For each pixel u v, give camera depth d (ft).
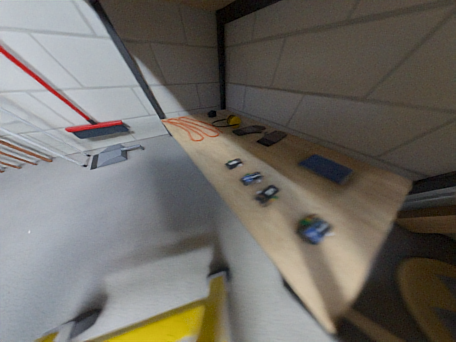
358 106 1.337
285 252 0.762
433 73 0.917
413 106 1.064
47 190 1.807
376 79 1.142
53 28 1.458
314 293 0.623
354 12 1.046
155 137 3.222
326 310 0.579
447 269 1.067
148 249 1.219
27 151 2.074
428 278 1.021
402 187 1.187
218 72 2.809
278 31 1.552
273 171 1.368
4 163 2.045
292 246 0.788
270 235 0.840
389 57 1.028
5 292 0.982
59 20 1.440
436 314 0.870
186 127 2.397
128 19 1.669
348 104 1.394
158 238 1.299
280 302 0.944
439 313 0.871
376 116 1.270
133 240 1.283
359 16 1.039
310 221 0.847
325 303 0.596
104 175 2.066
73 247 1.231
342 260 0.731
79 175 2.064
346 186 1.195
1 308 0.917
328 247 0.784
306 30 1.346
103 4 1.498
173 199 1.689
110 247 1.232
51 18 1.408
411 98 1.048
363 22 1.040
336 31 1.180
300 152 1.684
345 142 1.618
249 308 0.920
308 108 1.760
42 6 1.335
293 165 1.455
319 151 1.706
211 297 0.619
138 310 0.911
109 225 1.405
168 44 2.052
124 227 1.388
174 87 2.596
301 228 0.844
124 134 2.828
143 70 2.143
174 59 2.238
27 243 1.258
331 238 0.826
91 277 1.054
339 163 1.489
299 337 0.821
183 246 1.241
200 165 1.450
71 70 1.758
